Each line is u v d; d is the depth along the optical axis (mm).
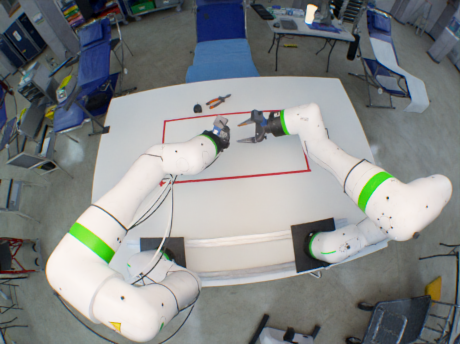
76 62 2844
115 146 1072
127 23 3225
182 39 2818
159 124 1123
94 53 1660
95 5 2610
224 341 1315
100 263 279
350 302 1416
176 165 508
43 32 1752
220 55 1650
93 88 1522
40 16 1405
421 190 280
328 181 990
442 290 1243
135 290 259
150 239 836
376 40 1825
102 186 976
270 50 2576
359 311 1363
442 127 2255
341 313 1378
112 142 1083
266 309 1446
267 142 1075
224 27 1744
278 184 986
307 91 1224
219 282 812
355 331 1270
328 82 1268
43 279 1360
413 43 3489
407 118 2260
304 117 589
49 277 199
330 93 1226
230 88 1223
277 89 1223
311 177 999
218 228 906
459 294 673
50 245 1557
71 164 1968
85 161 1982
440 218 1661
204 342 1304
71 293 194
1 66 2905
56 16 1753
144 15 3397
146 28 3089
